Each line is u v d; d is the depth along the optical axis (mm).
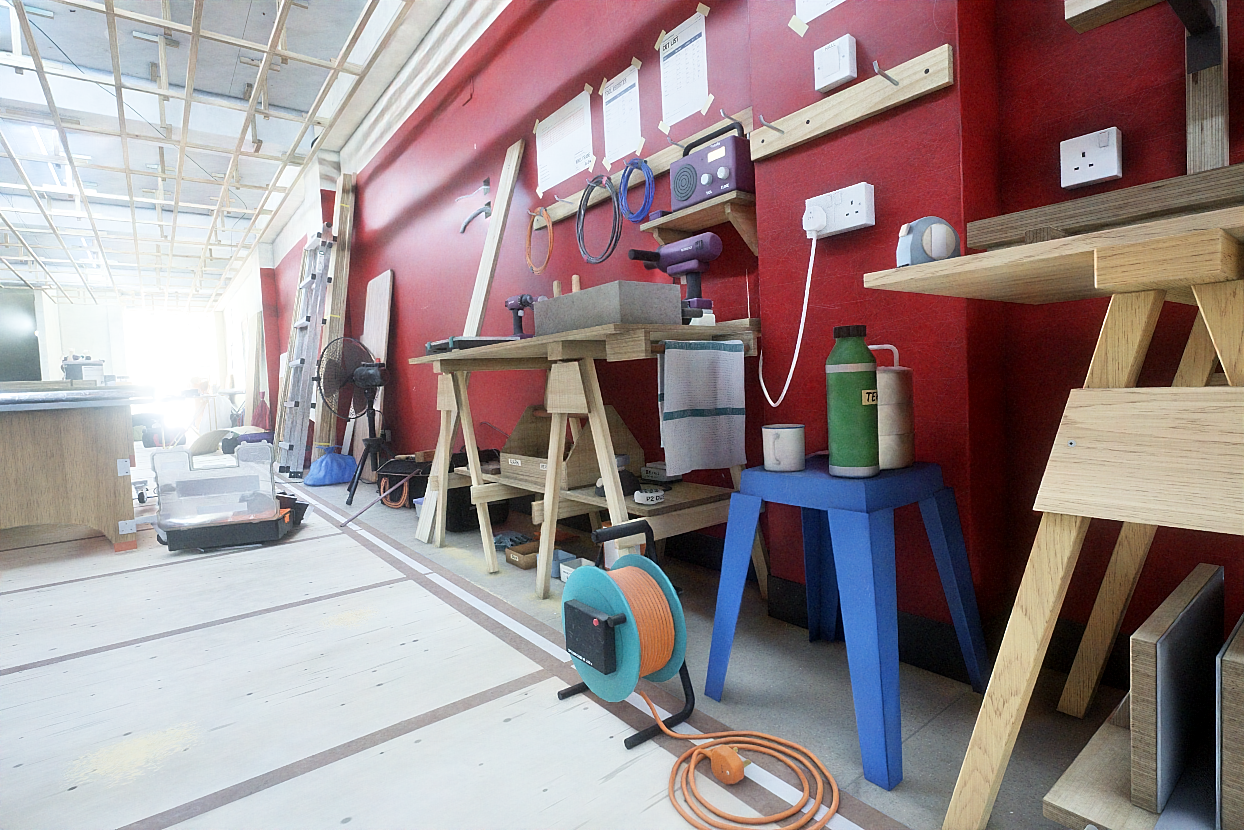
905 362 1266
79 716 1246
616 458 1695
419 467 3303
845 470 1028
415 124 3841
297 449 4686
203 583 2120
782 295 1499
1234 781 629
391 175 4264
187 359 18164
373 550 2452
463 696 1256
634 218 2104
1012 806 867
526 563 2099
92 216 6499
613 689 1106
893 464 1094
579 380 1526
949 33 1154
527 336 2538
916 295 1238
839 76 1306
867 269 1318
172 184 6760
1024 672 735
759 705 1169
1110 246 579
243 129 4572
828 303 1399
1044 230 663
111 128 4613
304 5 3729
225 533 2556
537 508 1746
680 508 1558
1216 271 522
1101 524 1166
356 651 1501
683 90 1967
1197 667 791
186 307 13044
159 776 1033
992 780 772
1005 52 1240
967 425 1178
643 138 2136
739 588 1161
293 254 7209
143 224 7505
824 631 1434
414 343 4117
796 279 1464
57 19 3776
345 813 921
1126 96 1093
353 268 5189
